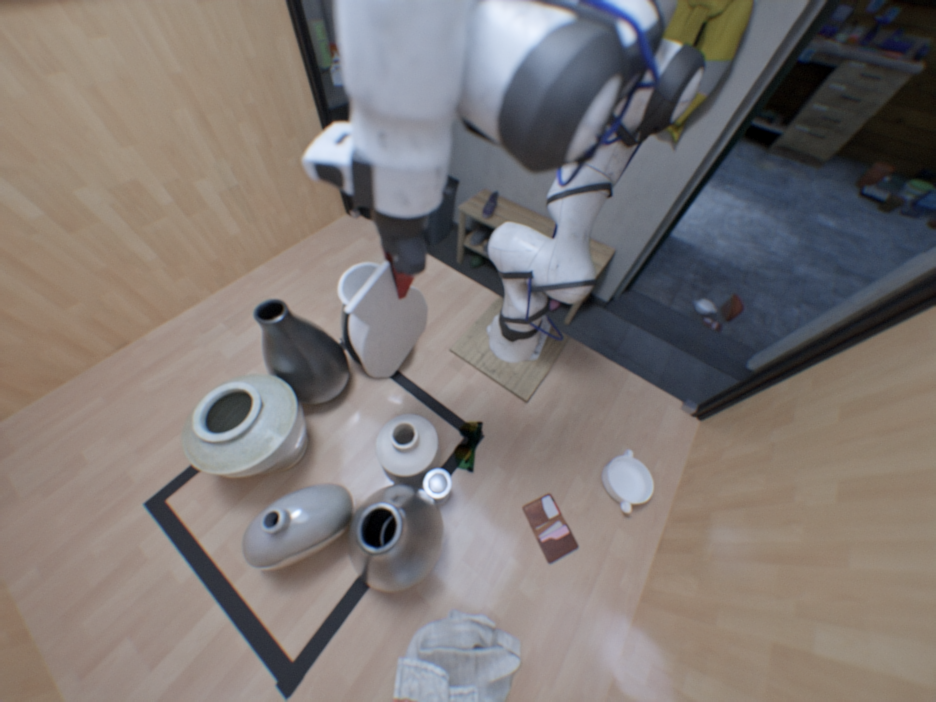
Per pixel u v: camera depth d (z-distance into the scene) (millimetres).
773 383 696
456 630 618
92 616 614
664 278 2446
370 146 251
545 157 254
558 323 2153
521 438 847
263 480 760
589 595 671
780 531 477
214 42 747
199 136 816
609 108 243
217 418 692
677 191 1524
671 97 455
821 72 3423
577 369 972
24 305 728
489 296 1115
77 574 647
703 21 1067
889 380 465
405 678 584
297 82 927
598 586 681
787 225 2911
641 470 786
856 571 363
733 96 1213
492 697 581
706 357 2058
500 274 747
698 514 667
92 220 743
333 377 770
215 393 612
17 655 558
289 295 1072
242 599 639
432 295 1104
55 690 558
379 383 913
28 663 560
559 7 216
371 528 689
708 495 675
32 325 756
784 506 496
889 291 1403
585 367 977
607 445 848
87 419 816
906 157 3451
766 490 546
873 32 2938
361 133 250
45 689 549
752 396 746
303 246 1205
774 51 1088
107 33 622
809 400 580
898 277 1358
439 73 209
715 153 1452
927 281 471
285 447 636
